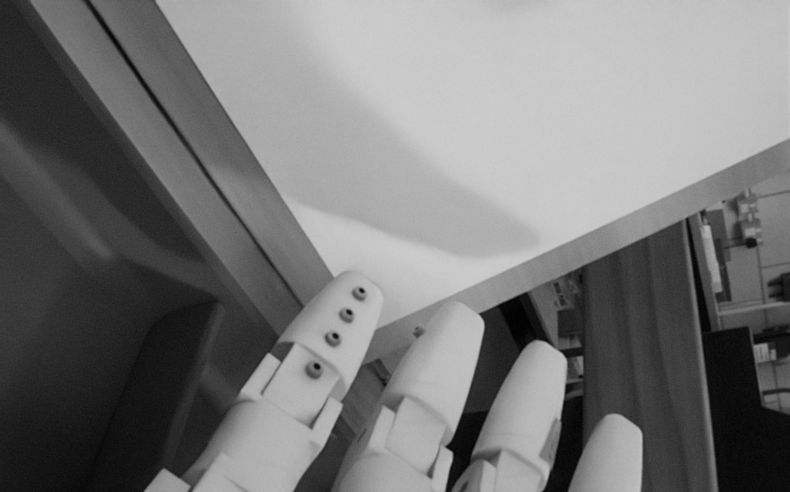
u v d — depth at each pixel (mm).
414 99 151
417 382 137
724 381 1551
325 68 144
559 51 150
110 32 137
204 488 92
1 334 114
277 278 176
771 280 3712
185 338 139
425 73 148
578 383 4060
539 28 147
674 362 280
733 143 171
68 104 116
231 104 145
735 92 163
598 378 289
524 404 148
